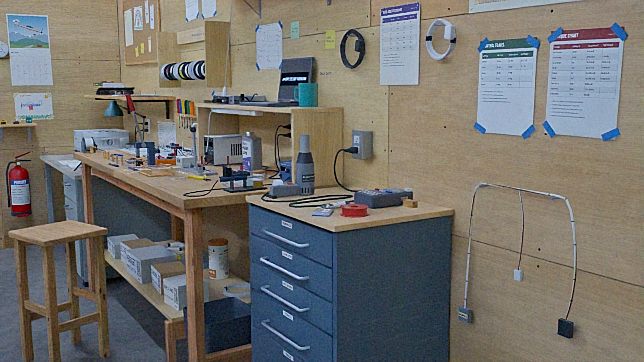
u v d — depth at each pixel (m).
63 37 5.190
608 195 1.619
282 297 2.181
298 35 2.865
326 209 2.026
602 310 1.660
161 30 4.469
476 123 1.982
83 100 5.334
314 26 2.746
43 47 5.117
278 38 3.026
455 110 2.060
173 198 2.377
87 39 5.291
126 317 3.602
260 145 2.944
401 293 2.022
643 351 1.572
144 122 4.759
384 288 1.981
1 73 4.981
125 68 5.332
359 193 2.146
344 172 2.640
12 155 5.096
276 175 2.895
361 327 1.951
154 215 4.318
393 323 2.019
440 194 2.154
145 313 3.664
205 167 3.190
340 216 1.978
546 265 1.801
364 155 2.442
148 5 4.629
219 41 3.459
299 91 2.603
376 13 2.376
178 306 2.936
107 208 4.143
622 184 1.584
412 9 2.190
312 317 2.015
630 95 1.547
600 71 1.607
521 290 1.886
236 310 2.910
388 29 2.310
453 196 2.101
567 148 1.711
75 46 5.248
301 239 2.034
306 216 1.982
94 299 3.064
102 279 3.015
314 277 1.983
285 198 2.299
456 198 2.090
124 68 5.358
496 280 1.968
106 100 5.435
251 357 2.584
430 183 2.193
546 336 1.822
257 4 3.184
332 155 2.606
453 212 2.095
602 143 1.621
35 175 5.206
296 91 2.663
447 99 2.088
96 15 5.306
